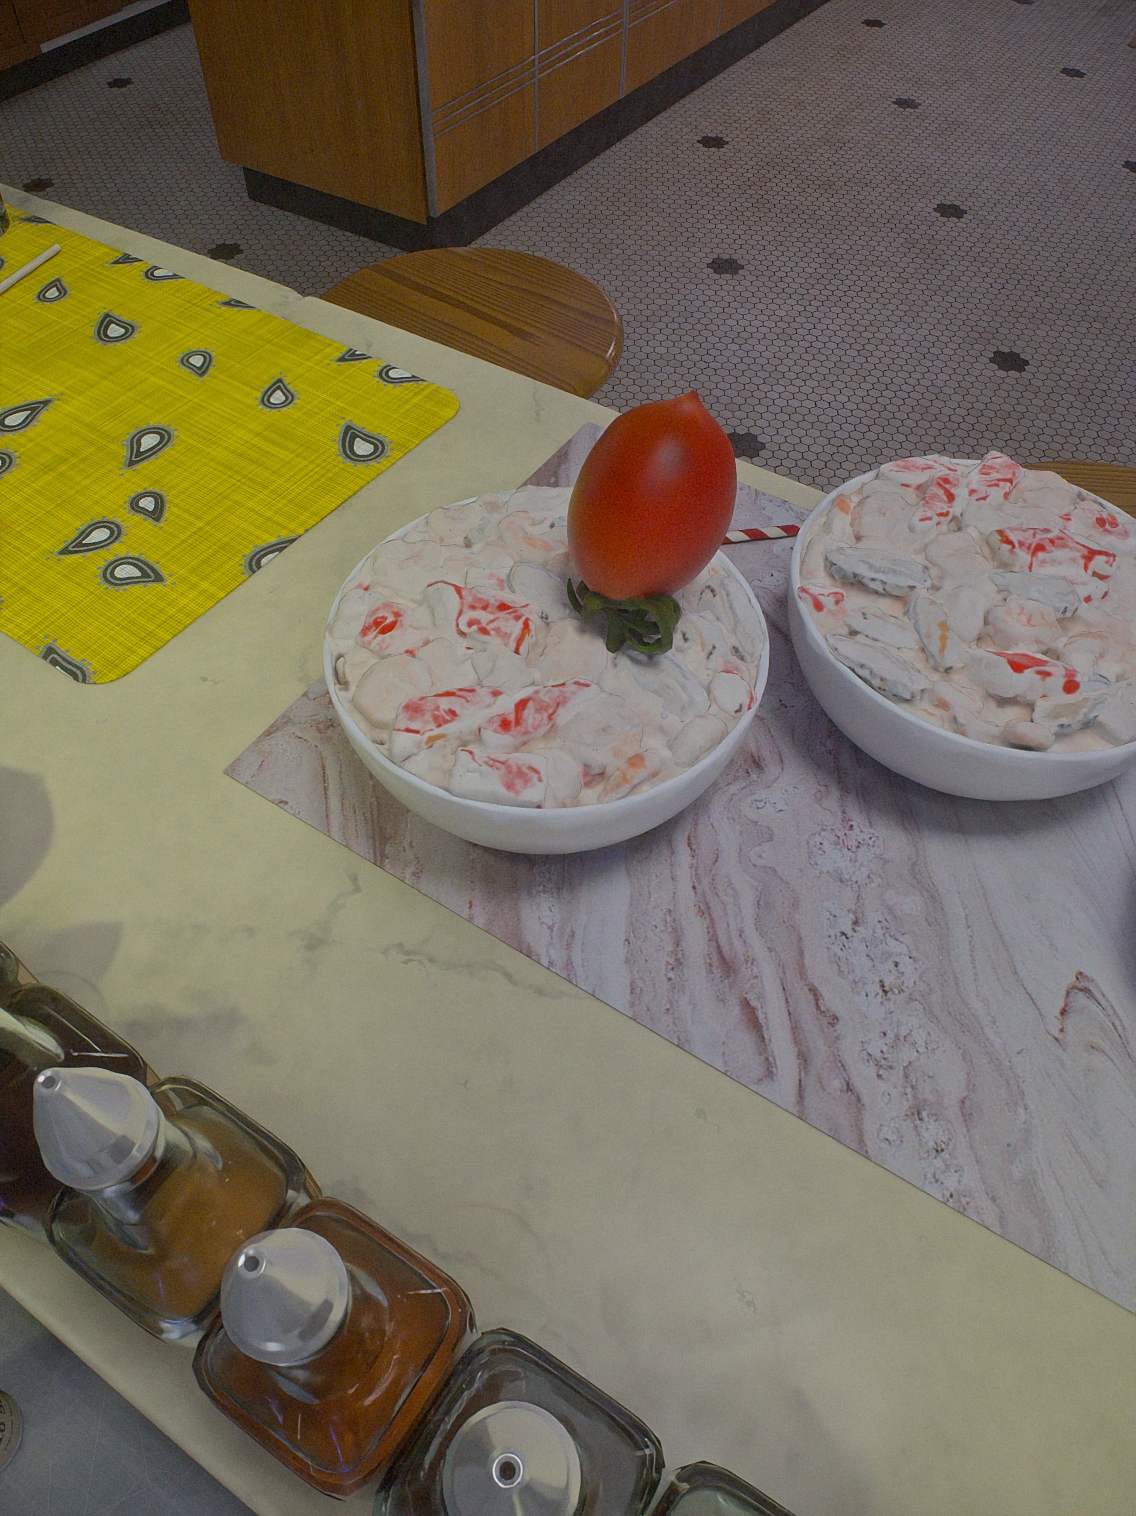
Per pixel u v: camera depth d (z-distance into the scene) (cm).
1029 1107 36.7
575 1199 34.9
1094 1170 35.4
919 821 44.0
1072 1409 31.1
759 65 334.5
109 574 52.4
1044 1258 33.7
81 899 41.5
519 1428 19.6
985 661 38.3
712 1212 34.6
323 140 245.3
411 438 59.1
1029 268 257.8
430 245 249.8
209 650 49.5
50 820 43.7
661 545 34.8
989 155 296.9
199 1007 38.8
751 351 232.9
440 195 241.0
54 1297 32.8
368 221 257.9
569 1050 38.0
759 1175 35.4
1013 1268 33.6
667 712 37.4
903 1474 30.1
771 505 55.9
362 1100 36.8
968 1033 38.4
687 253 258.9
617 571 35.5
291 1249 21.3
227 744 46.2
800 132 303.4
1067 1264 33.6
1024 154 298.0
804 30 355.1
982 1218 34.4
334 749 45.9
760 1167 35.5
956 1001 39.1
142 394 61.6
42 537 54.0
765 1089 37.1
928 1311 32.8
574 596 39.0
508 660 38.0
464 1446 19.9
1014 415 220.1
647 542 34.7
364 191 249.3
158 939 40.5
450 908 41.3
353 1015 38.7
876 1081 37.3
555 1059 37.8
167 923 40.9
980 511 43.3
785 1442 30.6
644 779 36.2
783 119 308.8
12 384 62.2
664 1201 34.8
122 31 338.6
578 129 277.3
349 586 41.8
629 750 36.4
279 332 65.6
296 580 52.3
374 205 250.7
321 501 55.8
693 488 34.3
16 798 44.3
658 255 258.1
